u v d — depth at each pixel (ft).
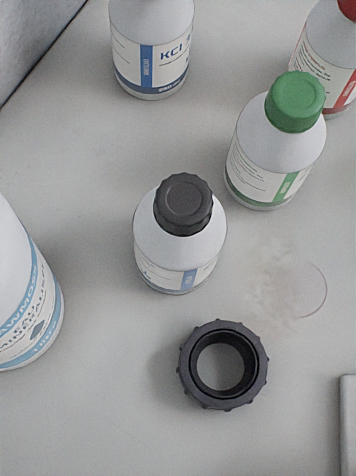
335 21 1.448
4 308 1.072
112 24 1.520
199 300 1.635
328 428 1.567
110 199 1.695
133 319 1.617
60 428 1.544
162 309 1.626
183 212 1.224
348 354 1.614
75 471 1.520
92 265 1.648
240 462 1.539
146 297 1.632
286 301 1.643
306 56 1.563
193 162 1.730
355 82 1.579
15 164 1.710
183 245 1.307
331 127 1.771
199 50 1.817
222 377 1.588
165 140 1.743
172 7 1.452
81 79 1.780
